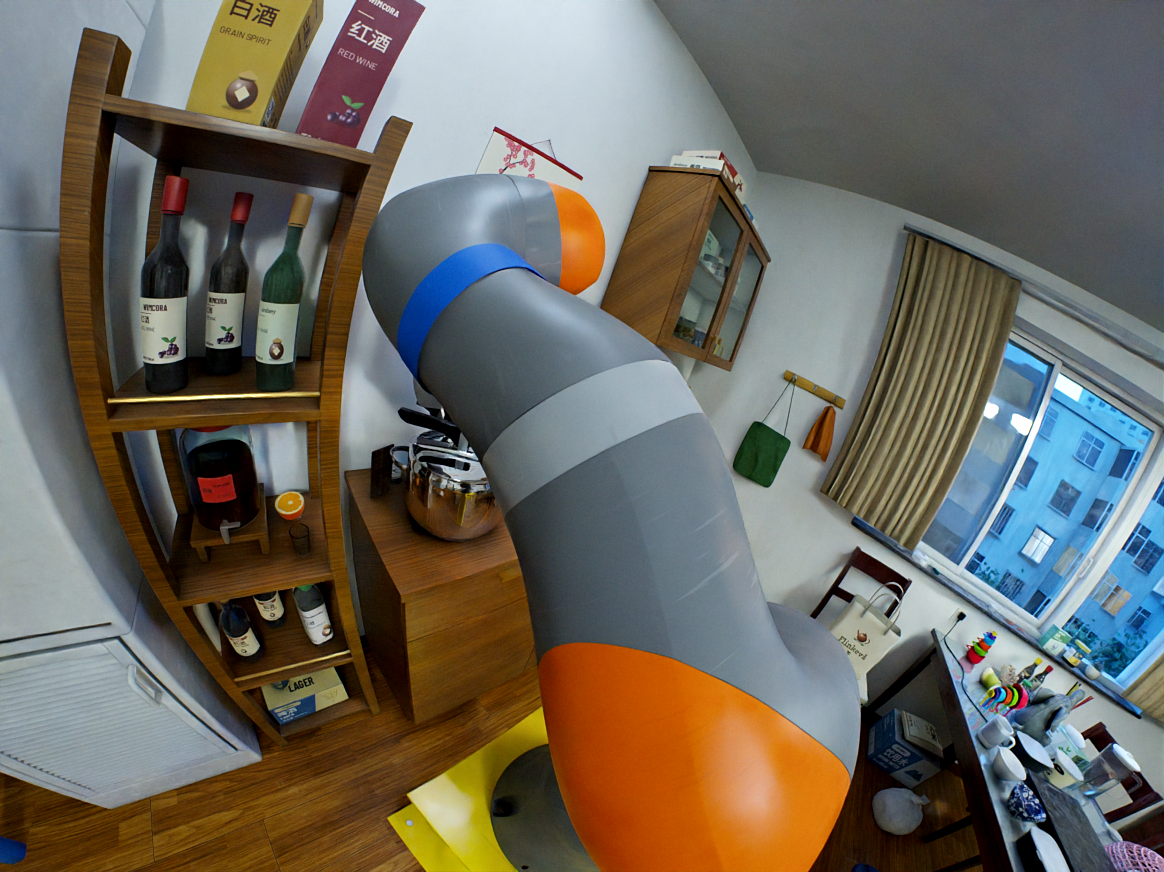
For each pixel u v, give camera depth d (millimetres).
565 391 157
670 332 1013
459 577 600
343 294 356
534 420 159
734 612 116
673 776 80
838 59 471
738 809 67
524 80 541
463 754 784
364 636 994
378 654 876
